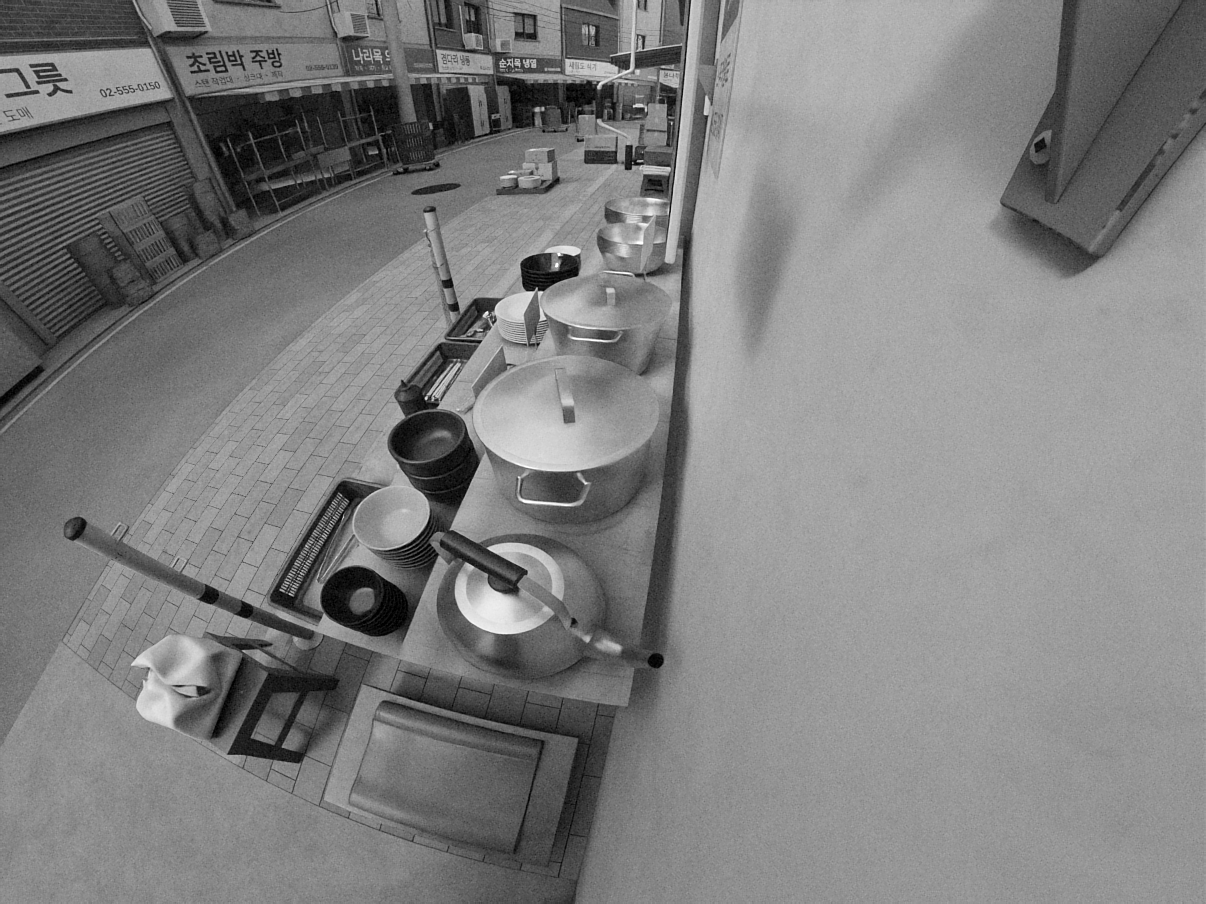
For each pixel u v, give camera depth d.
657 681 0.447
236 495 1.486
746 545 0.236
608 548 0.554
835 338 0.151
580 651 0.406
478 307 1.717
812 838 0.075
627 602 0.503
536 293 1.000
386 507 0.700
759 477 0.237
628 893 0.225
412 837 0.745
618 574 0.529
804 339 0.188
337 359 2.103
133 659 0.960
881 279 0.114
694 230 1.239
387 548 0.614
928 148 0.077
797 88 0.182
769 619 0.172
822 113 0.149
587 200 4.112
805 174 0.185
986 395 0.067
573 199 4.147
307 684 0.919
